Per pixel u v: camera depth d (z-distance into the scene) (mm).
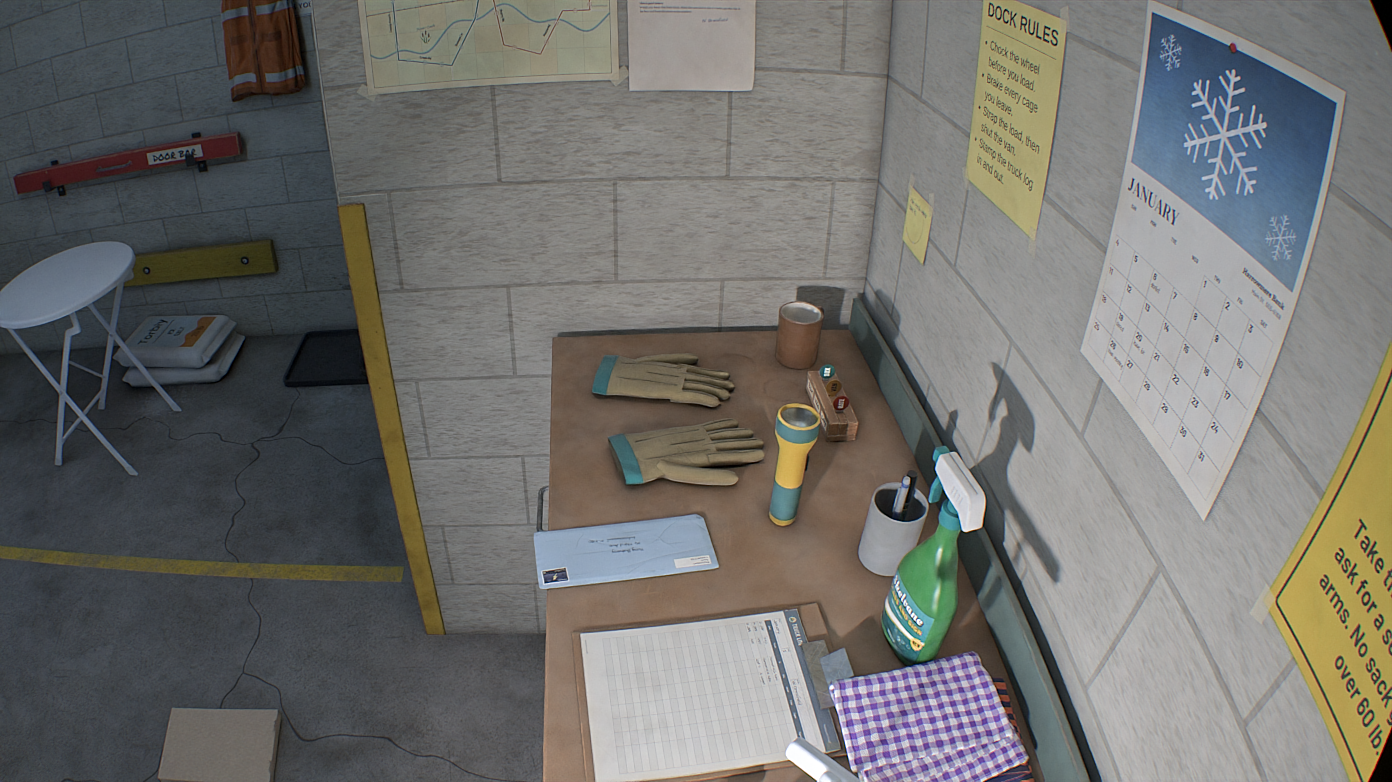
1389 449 302
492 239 1482
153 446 2845
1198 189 527
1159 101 563
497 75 1305
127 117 2869
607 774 814
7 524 2479
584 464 1254
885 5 1207
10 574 2273
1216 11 444
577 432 1319
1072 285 778
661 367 1412
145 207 3103
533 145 1379
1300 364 410
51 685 1915
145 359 3096
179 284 3317
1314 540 384
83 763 1713
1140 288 641
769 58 1278
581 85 1316
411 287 1538
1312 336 393
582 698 903
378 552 2383
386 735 1856
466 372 1647
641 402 1377
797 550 1078
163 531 2465
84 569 2311
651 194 1428
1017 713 812
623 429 1320
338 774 1758
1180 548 574
